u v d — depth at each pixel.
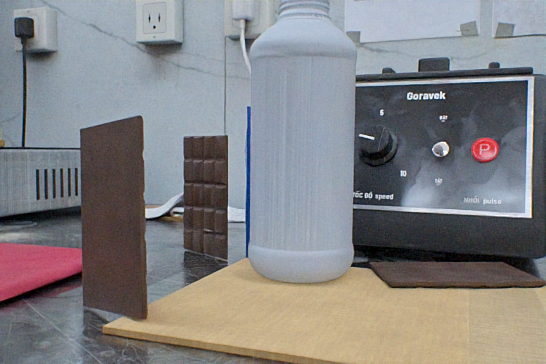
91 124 1.087
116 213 0.326
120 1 1.045
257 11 0.910
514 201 0.475
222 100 0.982
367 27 0.882
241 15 0.895
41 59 1.121
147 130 1.042
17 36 1.066
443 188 0.502
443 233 0.495
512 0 0.804
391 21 0.868
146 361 0.265
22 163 0.746
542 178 0.475
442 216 0.495
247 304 0.350
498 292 0.387
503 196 0.479
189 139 0.538
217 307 0.343
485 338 0.291
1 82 1.162
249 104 0.964
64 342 0.290
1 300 0.357
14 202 0.735
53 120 1.120
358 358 0.261
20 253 0.509
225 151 0.500
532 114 0.496
